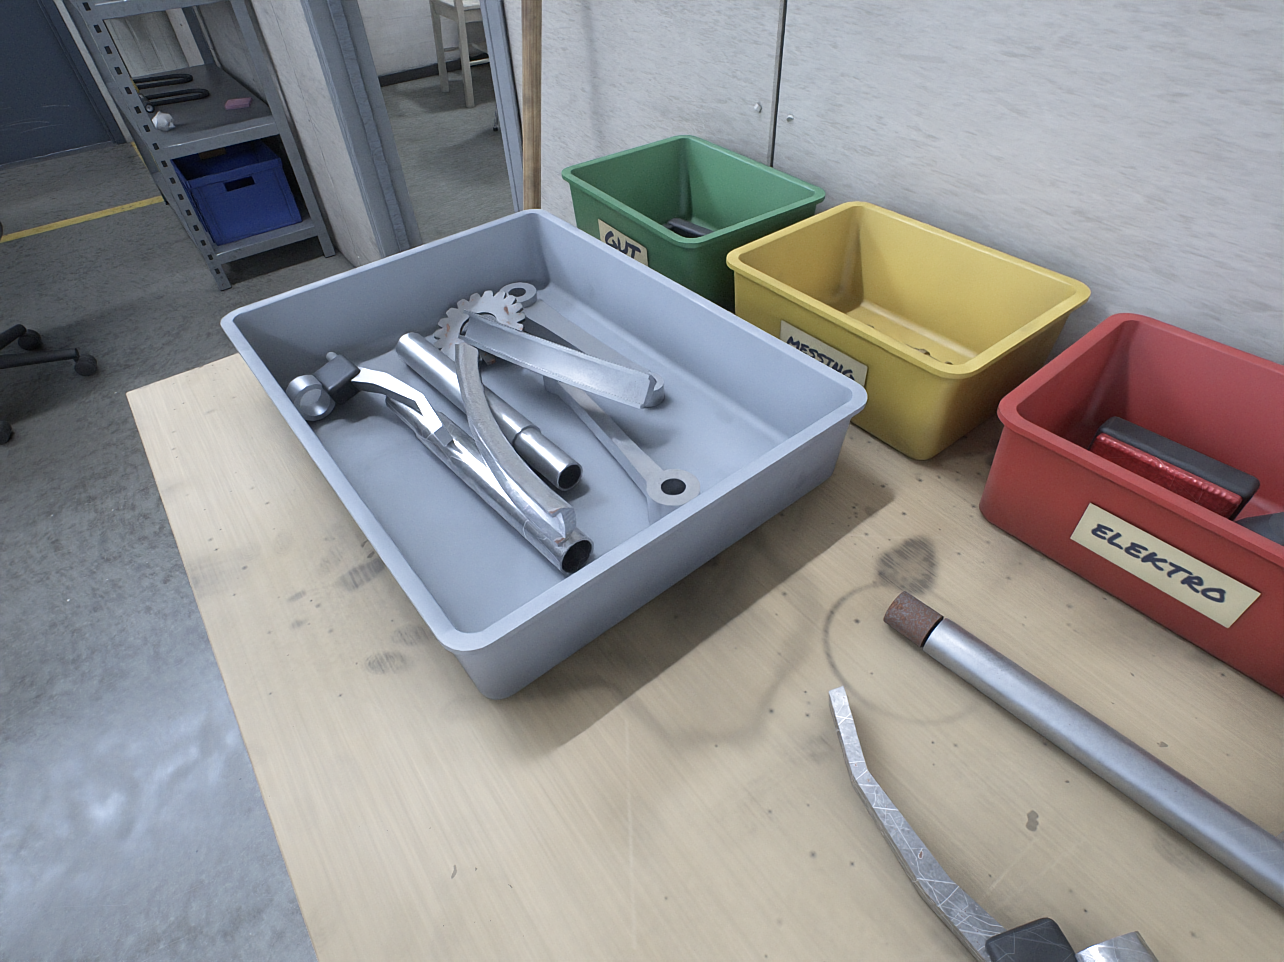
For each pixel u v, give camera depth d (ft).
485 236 2.080
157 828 3.646
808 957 0.929
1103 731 1.058
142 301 7.763
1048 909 0.957
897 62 1.798
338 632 1.333
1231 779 1.070
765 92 2.184
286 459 1.703
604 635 1.303
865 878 0.993
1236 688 1.175
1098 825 1.031
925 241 1.845
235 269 8.229
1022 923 0.946
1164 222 1.480
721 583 1.378
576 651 1.281
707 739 1.150
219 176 7.426
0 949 3.278
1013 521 1.397
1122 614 1.288
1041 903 0.962
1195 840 0.980
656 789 1.096
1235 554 1.090
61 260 8.605
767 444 1.654
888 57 1.812
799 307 1.646
